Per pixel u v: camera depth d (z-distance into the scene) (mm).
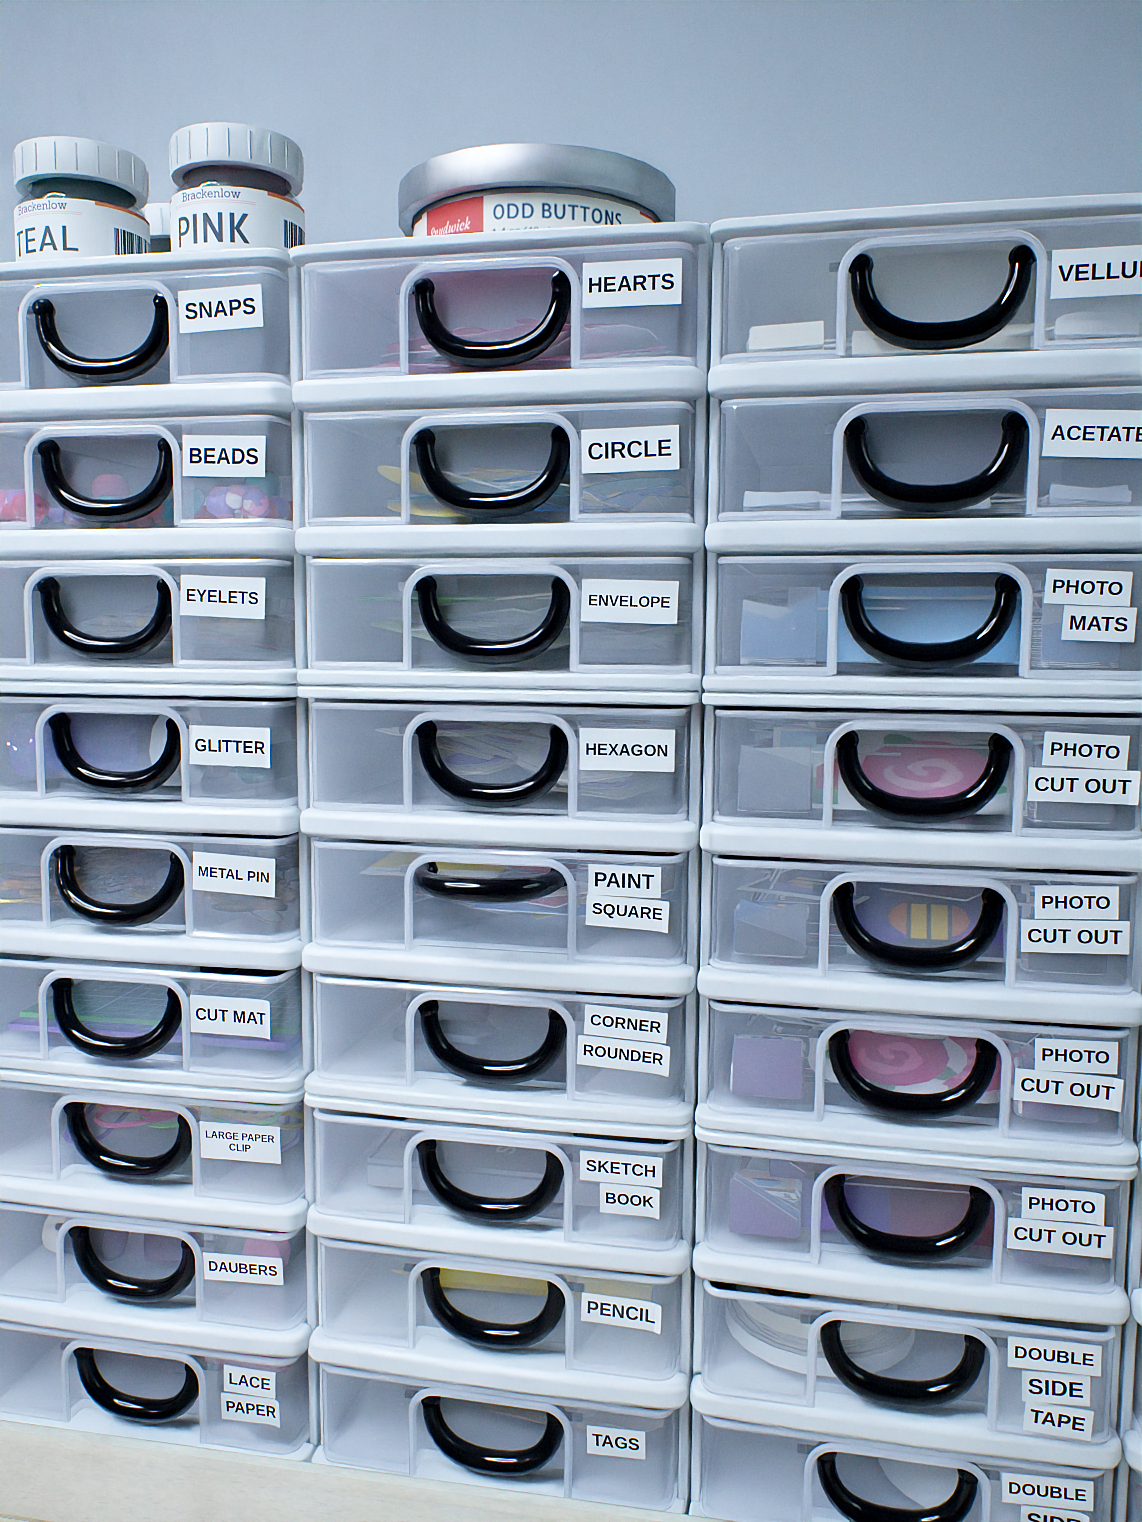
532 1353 397
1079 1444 356
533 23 547
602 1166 375
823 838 351
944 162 519
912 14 515
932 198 521
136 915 399
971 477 340
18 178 409
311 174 575
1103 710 333
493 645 370
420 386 362
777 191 534
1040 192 512
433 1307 397
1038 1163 349
